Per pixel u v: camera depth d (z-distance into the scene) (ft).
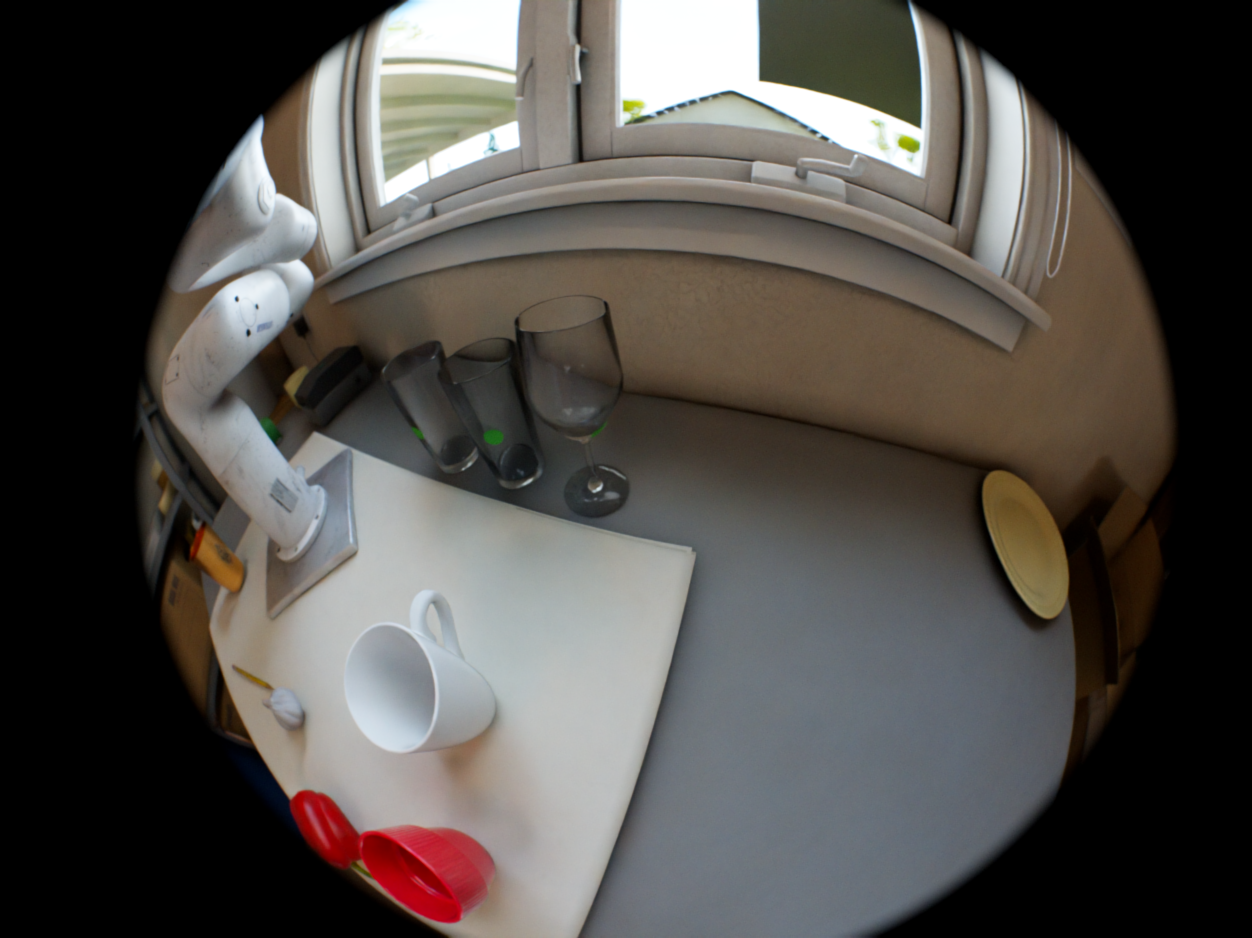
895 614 0.763
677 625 0.756
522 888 0.196
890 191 0.786
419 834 0.176
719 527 1.012
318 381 1.263
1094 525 0.551
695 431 1.313
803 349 1.154
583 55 0.567
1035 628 0.546
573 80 0.619
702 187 0.709
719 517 1.037
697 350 1.294
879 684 0.625
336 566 0.763
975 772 0.278
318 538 0.782
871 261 0.784
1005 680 0.471
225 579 0.411
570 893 0.213
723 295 1.089
